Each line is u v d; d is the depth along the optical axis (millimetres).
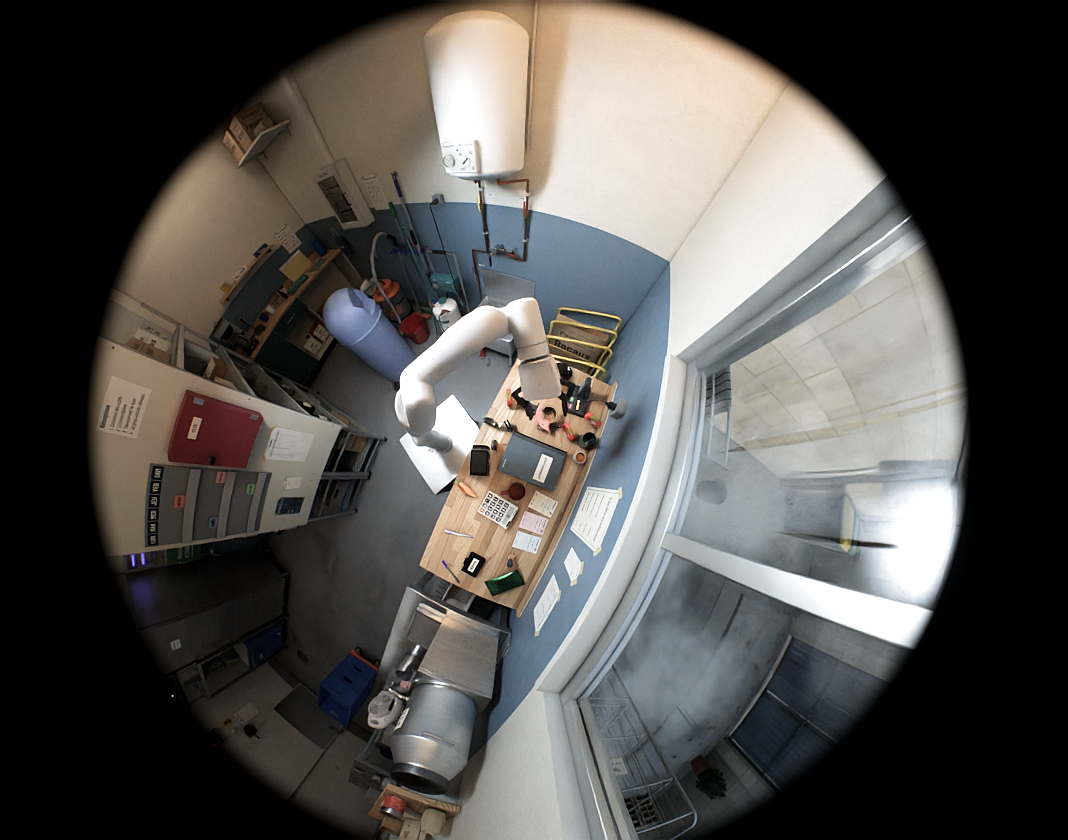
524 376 448
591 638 326
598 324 1433
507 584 793
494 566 841
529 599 757
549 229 840
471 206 791
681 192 386
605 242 796
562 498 929
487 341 347
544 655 392
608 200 571
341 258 1391
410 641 614
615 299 1139
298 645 967
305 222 835
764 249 170
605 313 1296
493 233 964
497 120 231
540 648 433
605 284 1065
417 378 418
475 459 841
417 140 375
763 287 191
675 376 482
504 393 1024
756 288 206
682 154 245
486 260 1208
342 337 1021
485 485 923
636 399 698
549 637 436
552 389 452
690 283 485
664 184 392
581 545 610
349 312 927
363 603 1317
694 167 267
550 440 985
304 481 875
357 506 1549
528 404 512
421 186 663
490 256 957
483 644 610
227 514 356
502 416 997
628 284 985
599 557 471
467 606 1163
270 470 618
